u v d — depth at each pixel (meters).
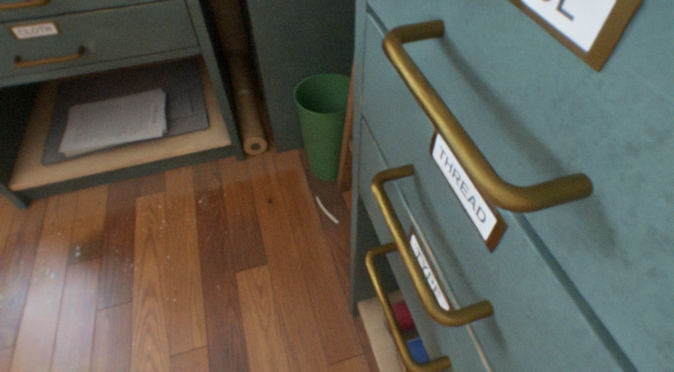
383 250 0.396
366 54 0.353
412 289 0.387
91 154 1.107
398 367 0.746
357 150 0.472
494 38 0.174
